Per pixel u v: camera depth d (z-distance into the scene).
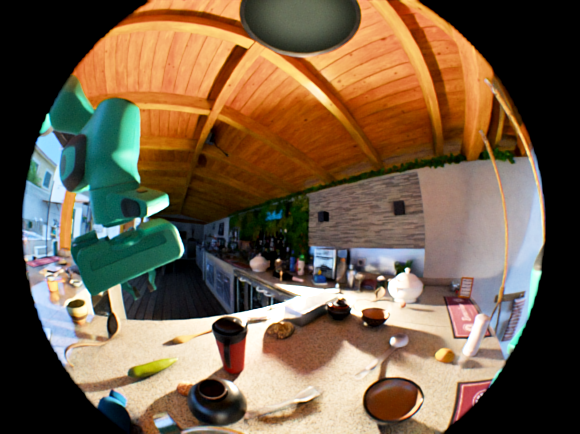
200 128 1.510
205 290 3.274
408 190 1.190
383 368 0.269
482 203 0.567
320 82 0.859
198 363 0.294
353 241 1.645
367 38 0.379
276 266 1.944
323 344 0.459
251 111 1.285
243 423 0.125
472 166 0.620
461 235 0.754
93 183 0.086
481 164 0.525
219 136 1.699
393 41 0.310
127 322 0.331
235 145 1.878
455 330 0.268
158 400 0.104
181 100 0.903
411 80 0.543
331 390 0.232
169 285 3.062
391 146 1.342
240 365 0.300
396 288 0.737
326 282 1.362
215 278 2.980
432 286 0.886
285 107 1.202
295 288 1.219
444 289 0.740
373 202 1.496
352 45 0.479
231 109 1.235
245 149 1.954
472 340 0.126
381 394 0.159
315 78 0.820
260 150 1.947
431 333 0.341
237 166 2.138
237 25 0.372
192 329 0.470
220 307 2.522
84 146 0.061
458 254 0.760
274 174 2.561
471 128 0.367
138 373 0.136
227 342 0.274
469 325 0.232
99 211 0.099
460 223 0.769
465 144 0.570
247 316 0.677
